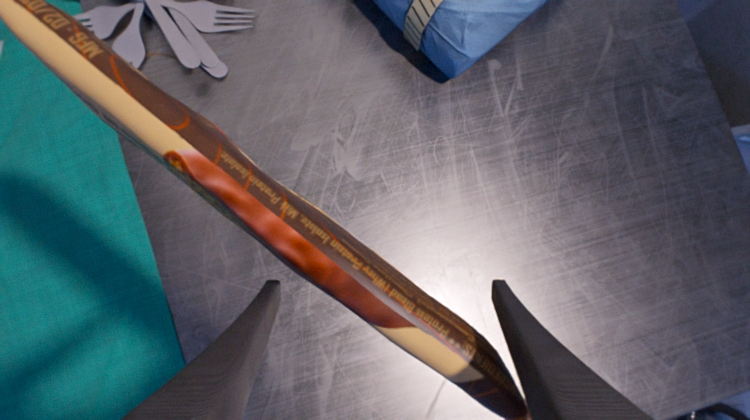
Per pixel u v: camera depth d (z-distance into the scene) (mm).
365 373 463
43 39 138
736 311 498
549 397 102
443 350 131
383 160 500
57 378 442
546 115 521
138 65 497
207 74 504
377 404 458
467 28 434
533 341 121
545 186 507
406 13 468
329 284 133
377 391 461
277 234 134
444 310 140
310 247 133
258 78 507
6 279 454
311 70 512
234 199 135
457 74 492
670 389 479
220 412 100
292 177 491
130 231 469
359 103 510
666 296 496
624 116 527
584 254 497
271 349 461
